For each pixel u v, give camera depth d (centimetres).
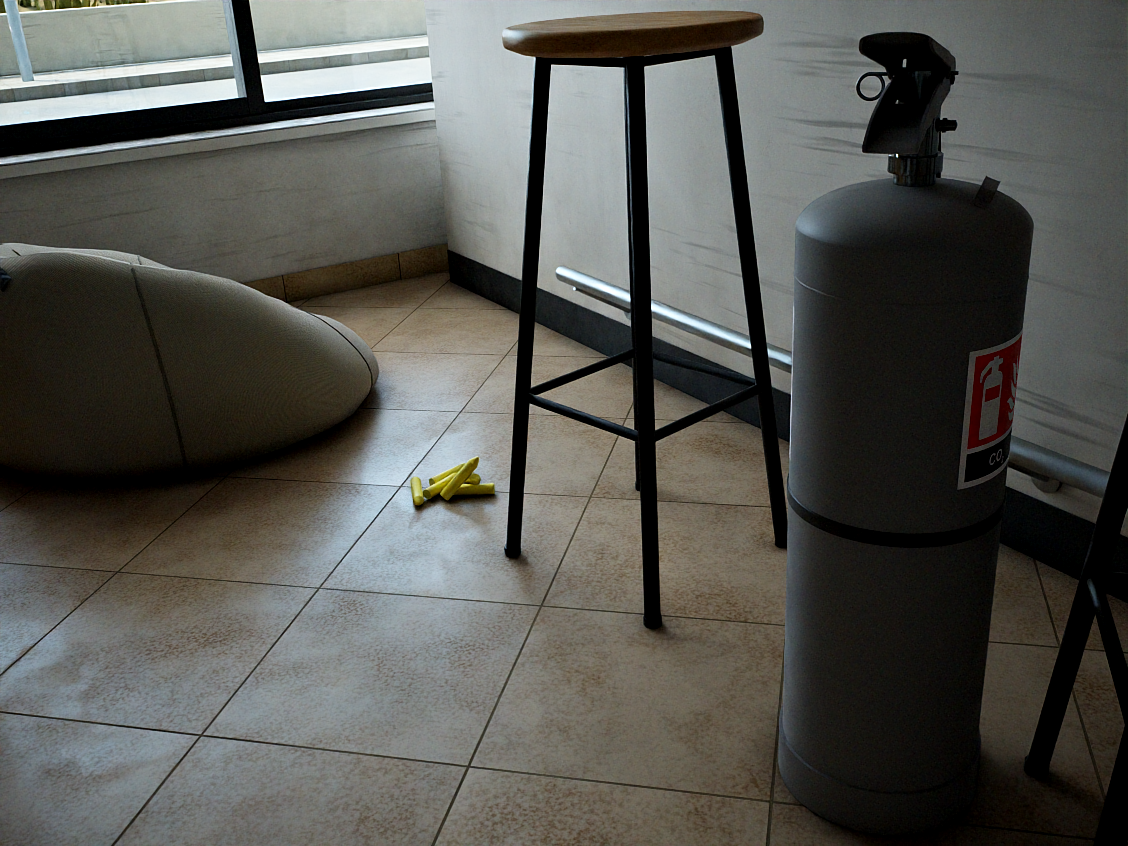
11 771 127.5
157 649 148.8
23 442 193.3
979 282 89.5
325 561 168.0
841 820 112.0
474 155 276.2
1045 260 143.8
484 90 263.3
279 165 285.4
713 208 200.0
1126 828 86.4
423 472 194.9
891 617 101.5
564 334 258.6
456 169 287.0
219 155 277.0
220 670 143.5
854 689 105.9
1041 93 138.4
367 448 205.9
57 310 185.2
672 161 207.0
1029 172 142.6
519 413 157.0
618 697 133.6
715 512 175.2
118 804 121.4
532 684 137.0
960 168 151.6
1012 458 138.0
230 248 285.6
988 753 121.0
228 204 281.9
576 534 171.2
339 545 172.3
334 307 290.9
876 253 89.7
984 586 103.1
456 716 132.1
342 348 214.3
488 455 199.9
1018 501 156.9
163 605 159.0
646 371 137.2
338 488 191.0
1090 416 143.8
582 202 237.9
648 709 131.2
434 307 285.7
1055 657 135.9
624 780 120.3
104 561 171.9
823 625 105.8
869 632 102.9
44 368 186.6
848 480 98.4
